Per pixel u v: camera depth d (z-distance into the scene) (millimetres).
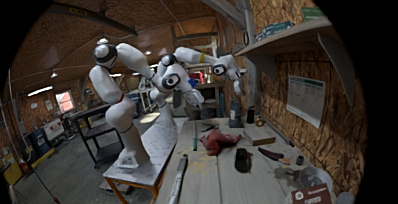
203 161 559
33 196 1201
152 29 2348
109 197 1420
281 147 528
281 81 601
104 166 2103
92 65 3772
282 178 369
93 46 2200
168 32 2752
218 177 457
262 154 526
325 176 259
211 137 581
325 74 252
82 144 3288
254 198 336
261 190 355
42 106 3160
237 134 727
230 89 2148
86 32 1439
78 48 1894
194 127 880
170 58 846
